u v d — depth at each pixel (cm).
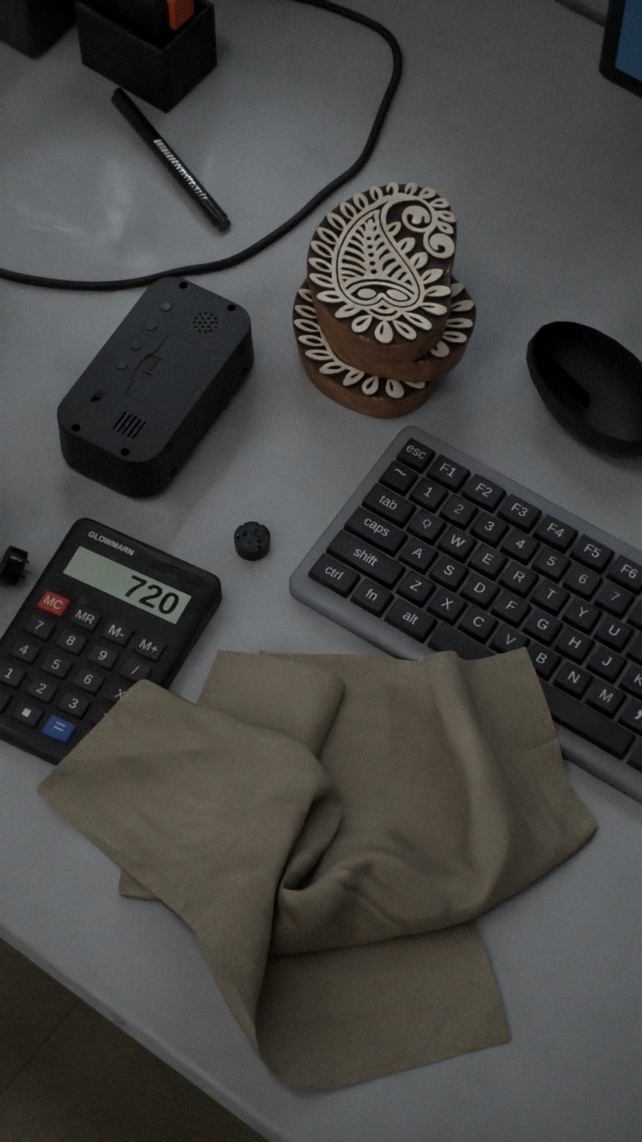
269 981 122.9
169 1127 193.6
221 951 117.3
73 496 138.8
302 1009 122.1
